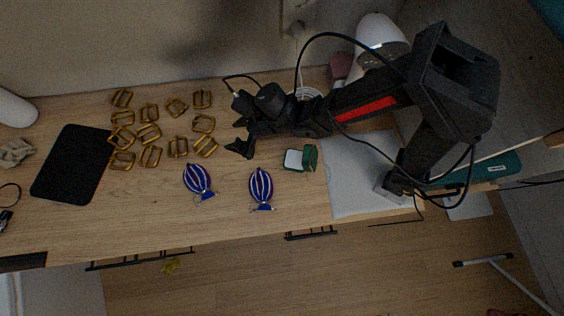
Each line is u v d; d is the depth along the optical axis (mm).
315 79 747
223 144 673
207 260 1419
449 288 1377
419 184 474
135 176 641
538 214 1346
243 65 725
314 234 706
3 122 637
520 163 901
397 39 440
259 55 695
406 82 246
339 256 1430
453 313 1336
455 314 1335
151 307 1338
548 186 1279
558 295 1301
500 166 897
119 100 719
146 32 571
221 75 753
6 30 517
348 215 610
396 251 1441
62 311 1036
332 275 1396
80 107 710
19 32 526
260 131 538
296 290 1370
